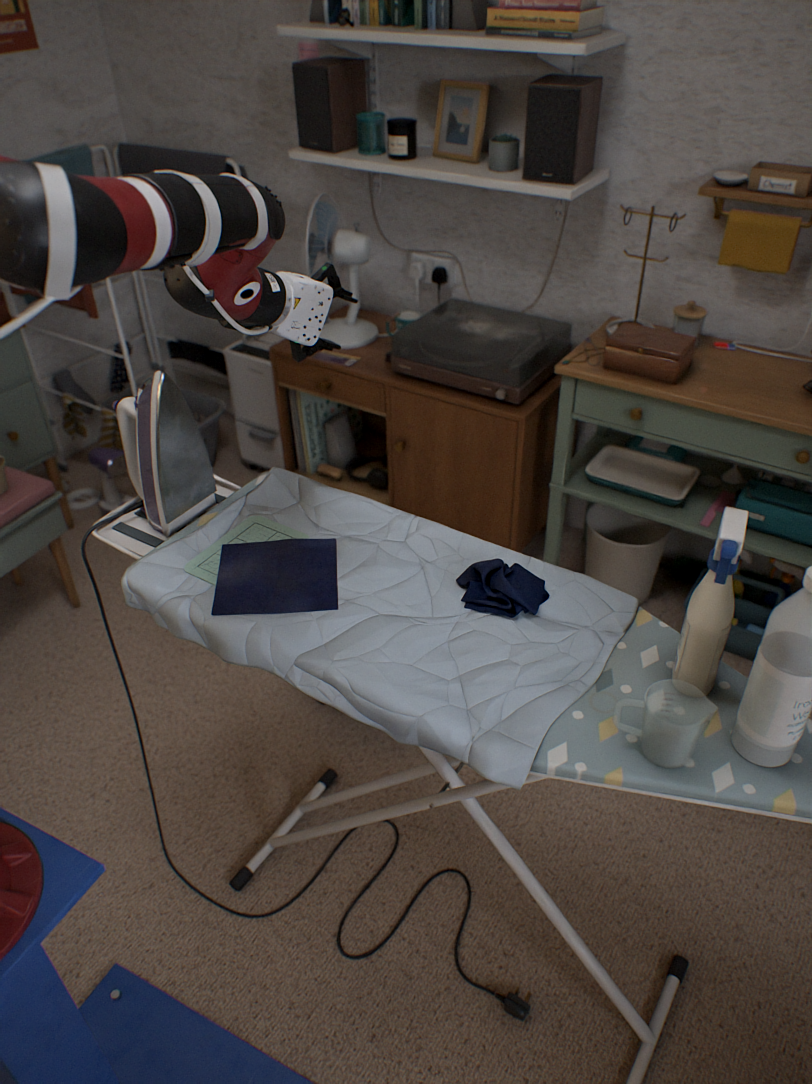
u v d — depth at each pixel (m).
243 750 2.157
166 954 1.738
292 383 2.677
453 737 1.067
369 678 1.145
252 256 1.100
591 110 2.046
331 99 2.309
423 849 1.923
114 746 2.174
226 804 2.028
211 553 1.373
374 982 1.687
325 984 1.685
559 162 2.061
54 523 2.396
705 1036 1.597
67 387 3.145
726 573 0.986
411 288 2.778
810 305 2.142
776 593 2.381
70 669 2.398
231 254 1.091
